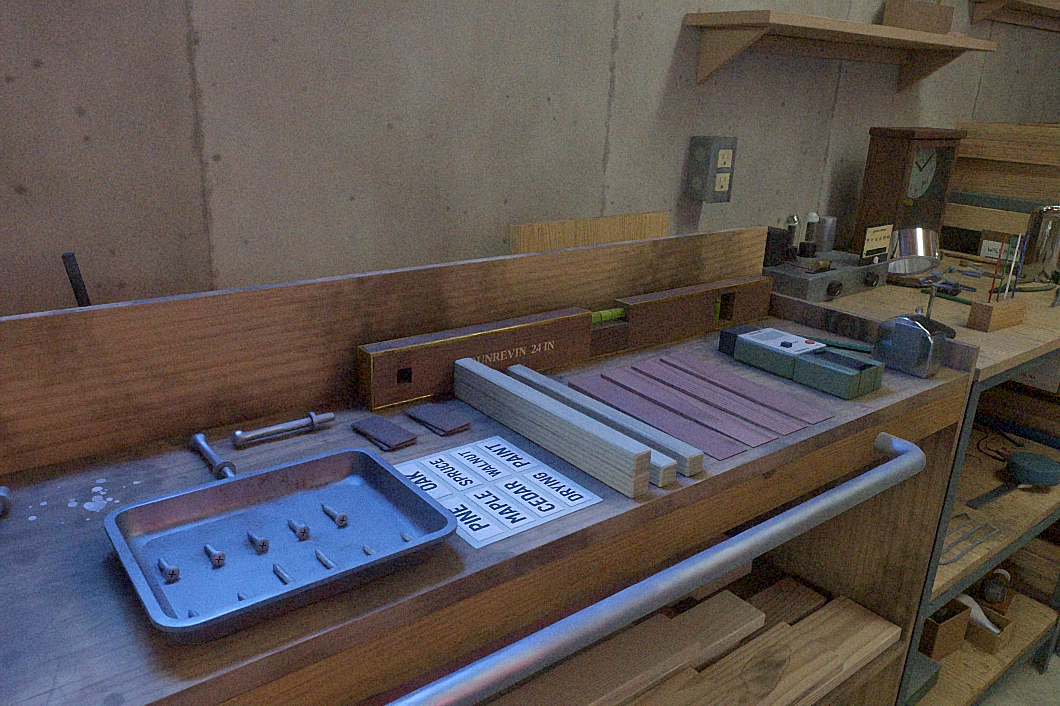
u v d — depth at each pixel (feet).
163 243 2.870
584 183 4.030
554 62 3.705
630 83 4.031
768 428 2.454
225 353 2.263
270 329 2.326
